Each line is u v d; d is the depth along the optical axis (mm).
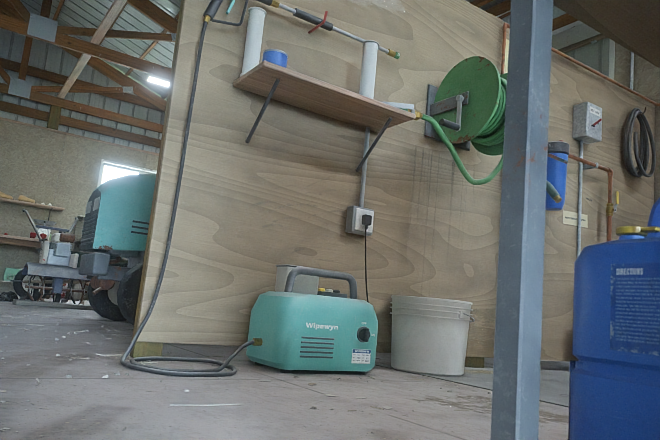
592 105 3064
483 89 2248
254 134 1994
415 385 1681
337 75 2220
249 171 1972
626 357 495
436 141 2499
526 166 515
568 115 3079
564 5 599
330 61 2207
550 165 2806
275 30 2077
